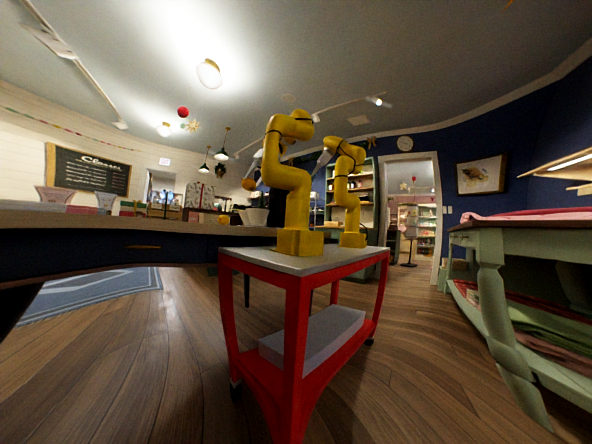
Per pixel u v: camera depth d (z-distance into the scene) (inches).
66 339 34.02
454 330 40.05
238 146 156.87
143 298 46.39
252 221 32.00
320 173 153.15
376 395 22.93
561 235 24.71
